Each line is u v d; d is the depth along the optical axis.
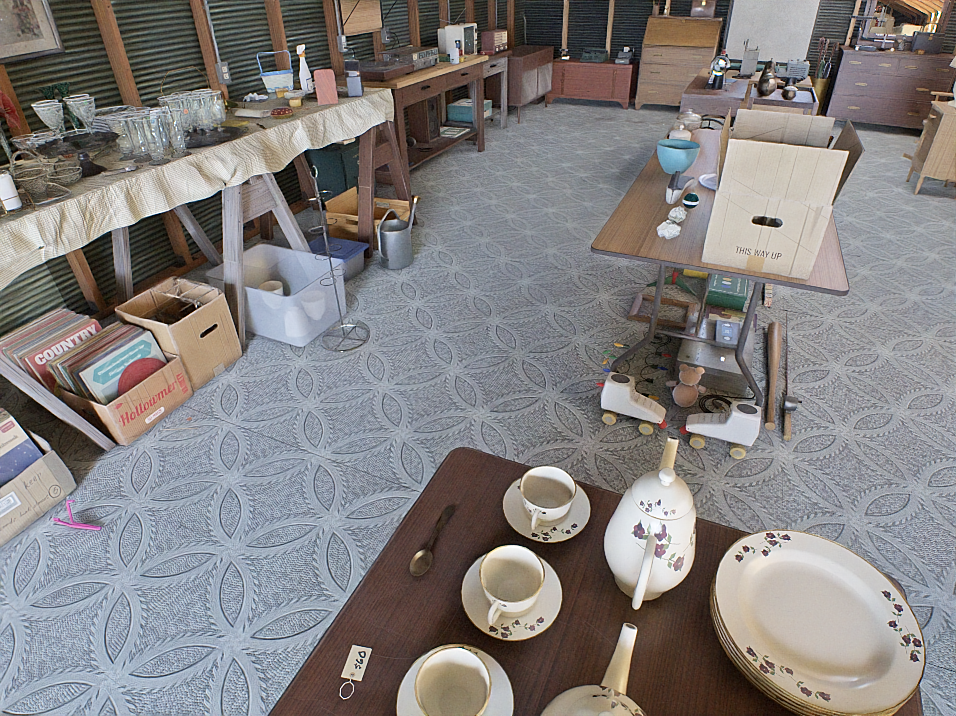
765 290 2.965
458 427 2.188
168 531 1.798
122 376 2.145
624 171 4.827
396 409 2.285
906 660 0.652
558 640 0.748
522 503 0.927
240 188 2.422
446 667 0.689
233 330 2.532
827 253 1.724
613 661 0.648
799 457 2.005
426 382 2.429
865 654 0.674
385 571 0.843
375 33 4.585
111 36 2.641
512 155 5.300
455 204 4.230
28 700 1.351
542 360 2.542
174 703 1.355
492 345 2.652
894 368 2.428
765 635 0.702
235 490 1.942
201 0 3.025
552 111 6.908
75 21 2.540
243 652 1.466
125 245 2.816
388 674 0.715
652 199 2.142
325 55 4.166
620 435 2.128
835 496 1.850
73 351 2.122
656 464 2.000
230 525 1.817
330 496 1.913
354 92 3.197
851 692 0.627
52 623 1.529
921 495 1.837
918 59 5.438
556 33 7.315
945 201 4.171
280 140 2.666
